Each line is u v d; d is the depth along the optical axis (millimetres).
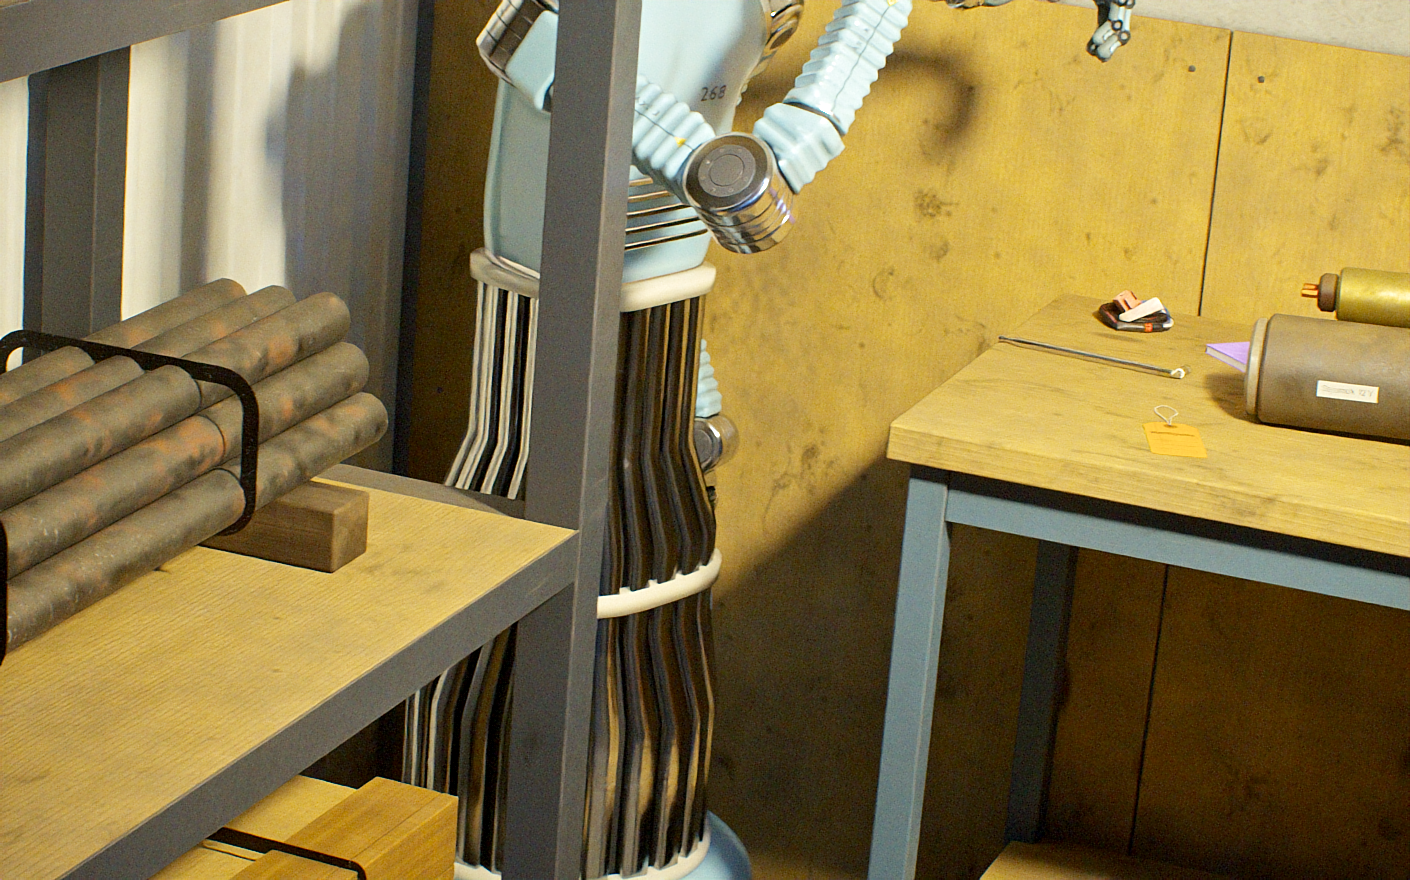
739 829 4239
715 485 4018
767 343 4062
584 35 3086
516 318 3653
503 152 3601
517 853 3328
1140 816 4032
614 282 3180
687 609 3765
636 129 3311
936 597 3406
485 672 3706
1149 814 4027
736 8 3600
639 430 3675
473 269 3682
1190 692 3970
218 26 3667
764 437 4094
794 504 4101
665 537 3707
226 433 2954
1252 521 3235
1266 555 3264
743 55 3626
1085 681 4016
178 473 2875
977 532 4021
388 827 3107
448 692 3732
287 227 3916
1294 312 3811
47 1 2167
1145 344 3711
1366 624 3868
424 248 4203
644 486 3720
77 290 3359
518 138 3582
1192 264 3842
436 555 3114
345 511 3042
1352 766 3916
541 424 3201
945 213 3938
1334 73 3726
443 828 3168
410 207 4207
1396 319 3401
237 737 2666
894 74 3919
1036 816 4014
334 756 4277
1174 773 4002
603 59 3085
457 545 3145
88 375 2892
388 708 2873
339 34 3940
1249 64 3760
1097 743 4030
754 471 4110
